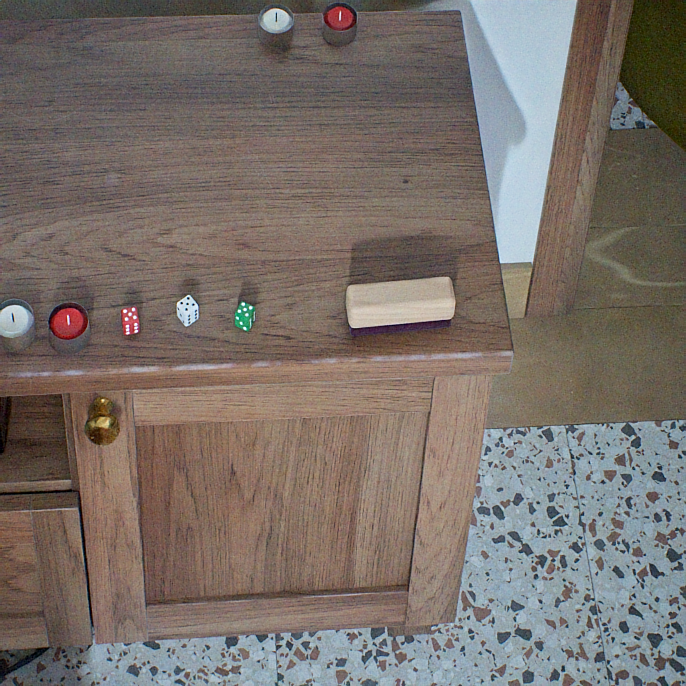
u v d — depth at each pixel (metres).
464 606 2.036
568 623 2.032
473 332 1.608
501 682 1.985
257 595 1.863
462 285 1.638
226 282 1.624
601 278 2.325
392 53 1.805
